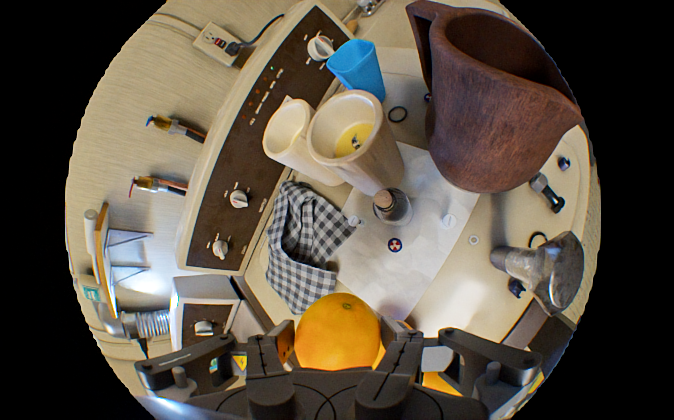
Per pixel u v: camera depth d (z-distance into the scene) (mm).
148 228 366
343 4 394
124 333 260
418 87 233
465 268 178
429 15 73
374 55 179
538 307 113
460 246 185
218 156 284
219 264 380
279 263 279
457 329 67
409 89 240
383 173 177
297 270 265
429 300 194
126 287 340
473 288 169
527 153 69
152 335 366
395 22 443
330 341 87
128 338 264
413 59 259
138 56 139
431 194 211
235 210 349
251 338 76
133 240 316
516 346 117
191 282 379
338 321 94
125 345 325
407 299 209
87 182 162
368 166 151
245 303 430
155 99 246
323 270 247
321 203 286
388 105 257
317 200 291
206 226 325
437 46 63
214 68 310
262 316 424
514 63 70
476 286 168
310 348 90
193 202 292
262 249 372
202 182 287
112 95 138
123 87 156
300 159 194
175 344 364
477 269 170
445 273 190
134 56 127
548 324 160
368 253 246
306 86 311
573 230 104
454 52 56
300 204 281
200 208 303
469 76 57
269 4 275
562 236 50
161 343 514
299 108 196
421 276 204
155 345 490
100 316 195
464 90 67
